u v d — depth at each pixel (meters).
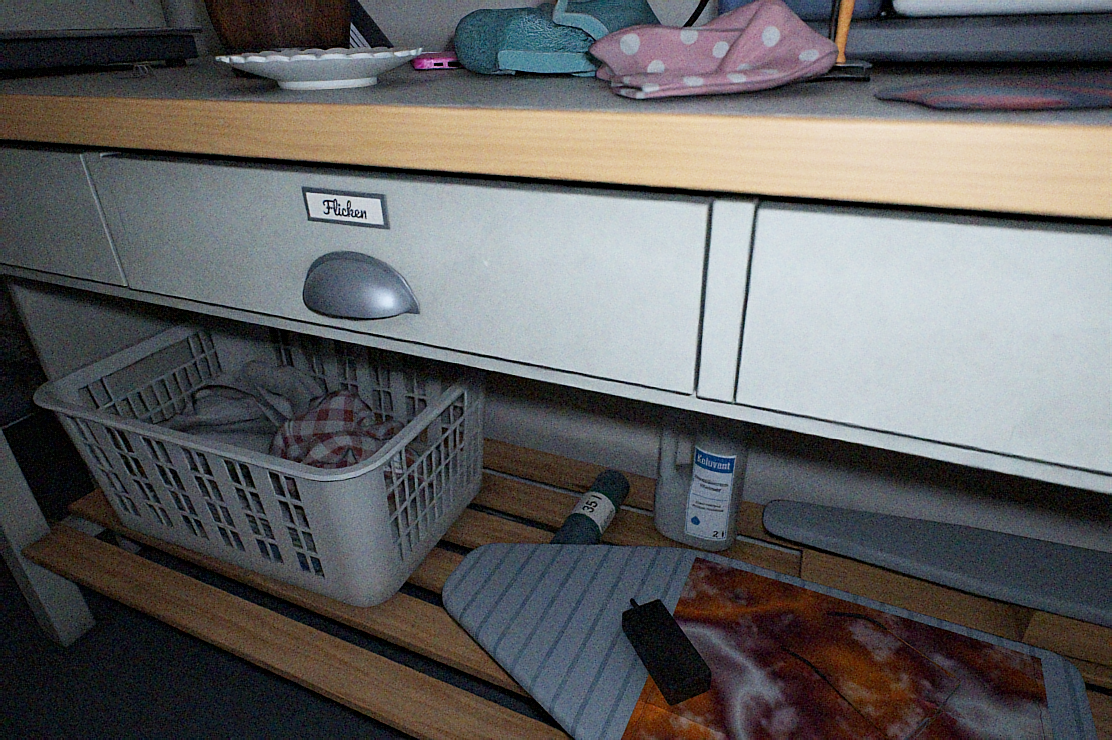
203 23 1.179
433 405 0.904
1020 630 0.826
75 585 1.123
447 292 0.454
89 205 0.577
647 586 0.826
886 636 0.750
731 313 0.378
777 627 0.765
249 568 0.982
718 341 0.389
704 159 0.317
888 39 0.476
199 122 0.441
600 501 1.020
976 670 0.709
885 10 0.643
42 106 0.500
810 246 0.343
